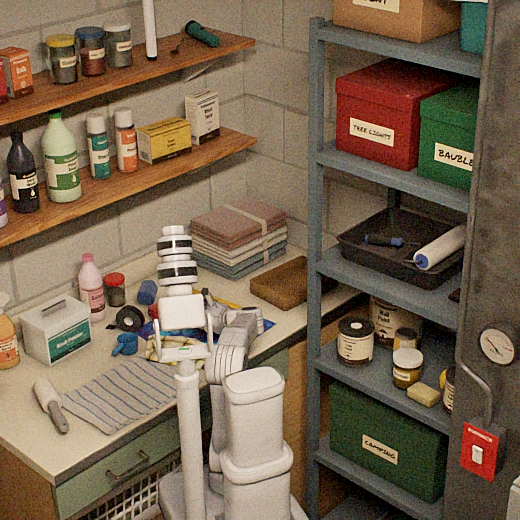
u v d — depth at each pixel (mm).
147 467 2887
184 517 2547
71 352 2886
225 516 2501
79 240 3044
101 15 2825
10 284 2904
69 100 2551
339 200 3245
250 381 2308
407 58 2338
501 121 1957
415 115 2478
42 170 2853
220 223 3266
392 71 2625
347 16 2479
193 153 3030
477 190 2026
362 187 3152
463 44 2301
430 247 2674
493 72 1928
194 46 2922
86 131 2924
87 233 3059
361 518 3405
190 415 2304
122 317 2970
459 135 2382
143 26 2950
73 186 2717
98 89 2608
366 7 2428
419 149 2483
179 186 3287
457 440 2371
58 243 2987
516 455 2257
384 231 2981
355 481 3070
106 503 2821
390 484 3027
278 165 3384
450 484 2445
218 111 3112
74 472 2476
